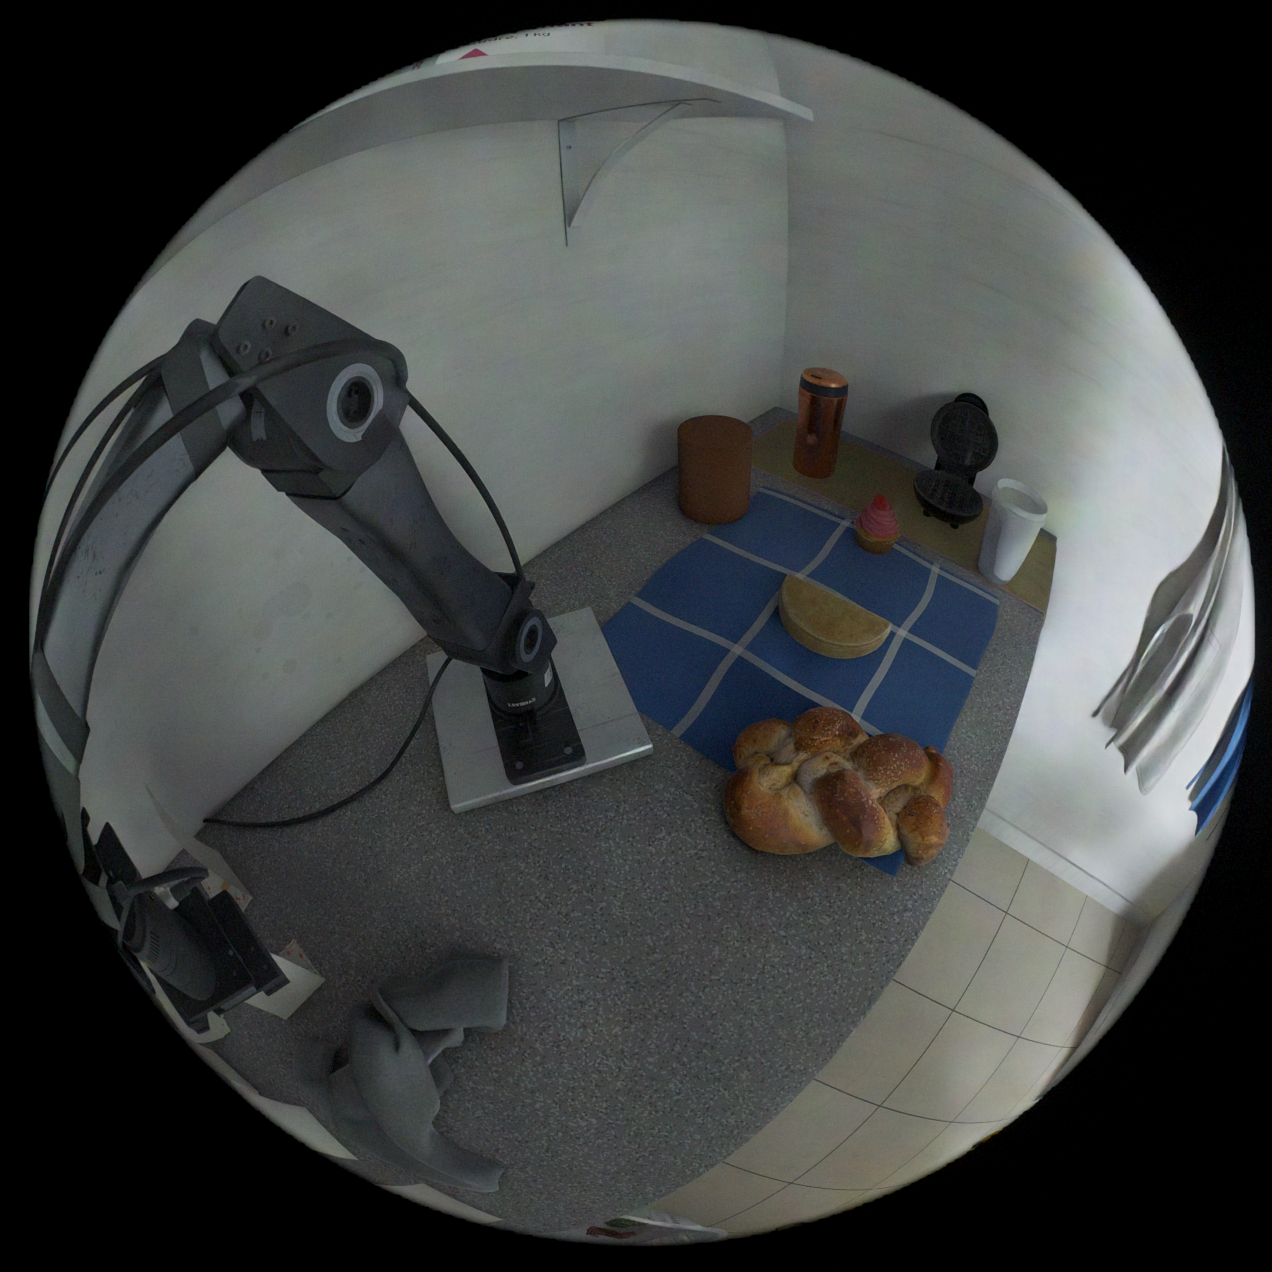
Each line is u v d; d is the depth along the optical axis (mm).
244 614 421
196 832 432
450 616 359
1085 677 831
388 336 408
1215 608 418
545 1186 210
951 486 760
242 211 183
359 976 354
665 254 602
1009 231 454
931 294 664
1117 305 361
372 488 246
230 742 453
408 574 311
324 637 516
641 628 624
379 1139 210
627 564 701
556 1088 298
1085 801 948
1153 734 621
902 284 689
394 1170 178
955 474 768
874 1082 823
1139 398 450
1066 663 859
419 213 344
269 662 467
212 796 446
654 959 381
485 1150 239
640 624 628
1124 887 881
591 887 427
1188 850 583
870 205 610
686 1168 233
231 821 443
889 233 631
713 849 447
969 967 999
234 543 383
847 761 437
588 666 569
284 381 159
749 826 414
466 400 519
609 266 552
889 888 404
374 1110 214
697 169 535
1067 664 858
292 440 182
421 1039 295
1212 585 426
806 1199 505
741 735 487
